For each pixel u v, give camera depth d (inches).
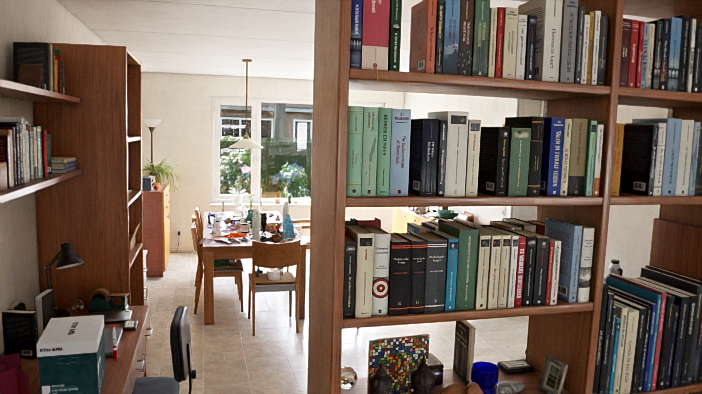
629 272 161.50
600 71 61.77
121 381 88.30
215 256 201.56
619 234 165.67
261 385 155.93
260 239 212.76
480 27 57.18
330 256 57.02
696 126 66.11
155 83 307.57
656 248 81.00
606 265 171.18
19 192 79.31
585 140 62.39
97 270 123.82
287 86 327.00
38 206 118.97
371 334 198.96
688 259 75.30
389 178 56.89
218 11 144.58
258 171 331.28
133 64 146.80
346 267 56.45
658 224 80.64
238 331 197.72
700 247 73.37
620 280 74.76
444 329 206.16
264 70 286.07
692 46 64.68
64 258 108.32
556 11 59.40
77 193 120.80
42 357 78.71
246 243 207.19
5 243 100.06
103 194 122.27
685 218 77.17
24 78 98.92
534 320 76.59
